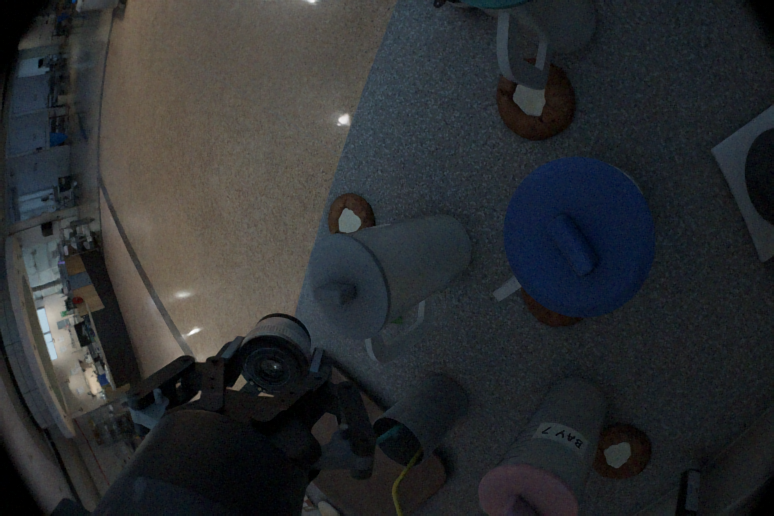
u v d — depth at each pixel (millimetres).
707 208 278
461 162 430
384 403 612
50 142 8154
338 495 804
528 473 269
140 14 3219
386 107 471
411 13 413
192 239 3034
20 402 4860
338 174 548
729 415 285
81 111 6756
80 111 6890
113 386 6403
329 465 164
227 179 2439
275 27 1837
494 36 364
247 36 2003
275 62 1896
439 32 400
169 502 82
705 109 254
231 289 2756
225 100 2274
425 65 423
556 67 329
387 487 673
